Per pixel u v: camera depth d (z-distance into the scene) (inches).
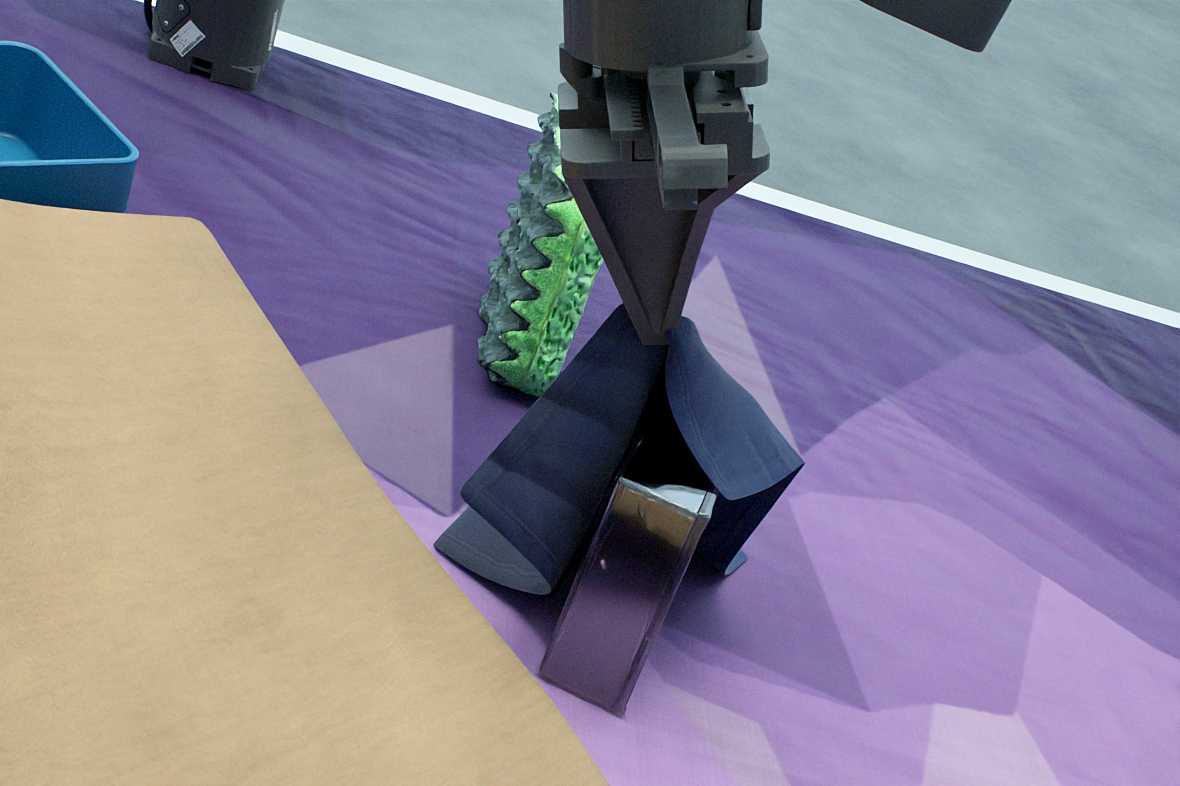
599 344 21.71
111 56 33.74
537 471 21.72
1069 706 26.49
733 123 18.97
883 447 31.39
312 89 35.79
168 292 20.13
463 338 29.40
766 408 31.09
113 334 18.81
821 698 24.45
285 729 17.04
